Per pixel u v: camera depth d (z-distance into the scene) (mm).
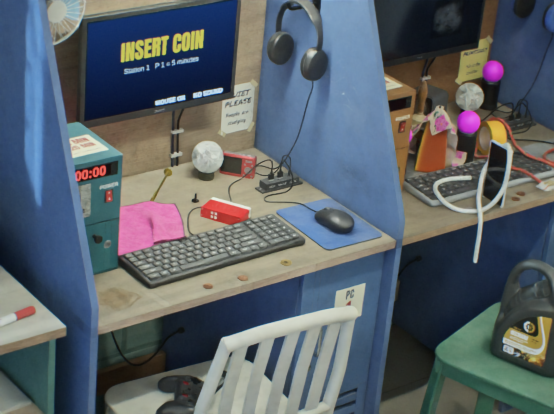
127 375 4094
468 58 4414
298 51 3804
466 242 4344
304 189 3851
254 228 3593
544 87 4319
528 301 3723
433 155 3984
